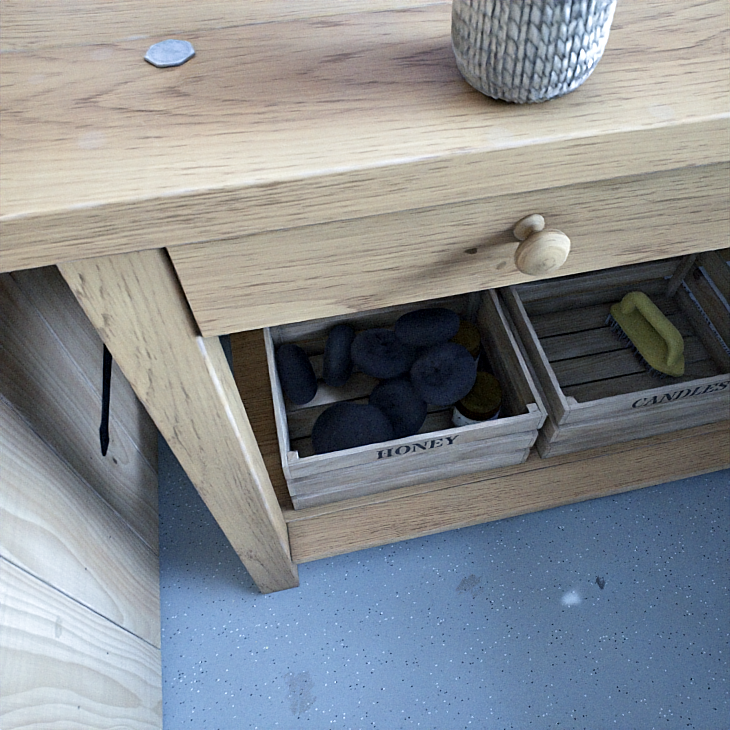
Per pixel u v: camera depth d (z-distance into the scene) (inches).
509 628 35.73
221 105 11.78
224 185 10.51
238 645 35.21
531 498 35.31
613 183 14.49
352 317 38.22
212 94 11.99
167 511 39.77
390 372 35.32
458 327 35.13
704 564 37.79
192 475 22.23
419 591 36.92
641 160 12.14
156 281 14.06
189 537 38.80
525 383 33.25
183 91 12.05
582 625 35.81
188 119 11.52
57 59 12.75
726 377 33.02
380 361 34.95
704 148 12.24
